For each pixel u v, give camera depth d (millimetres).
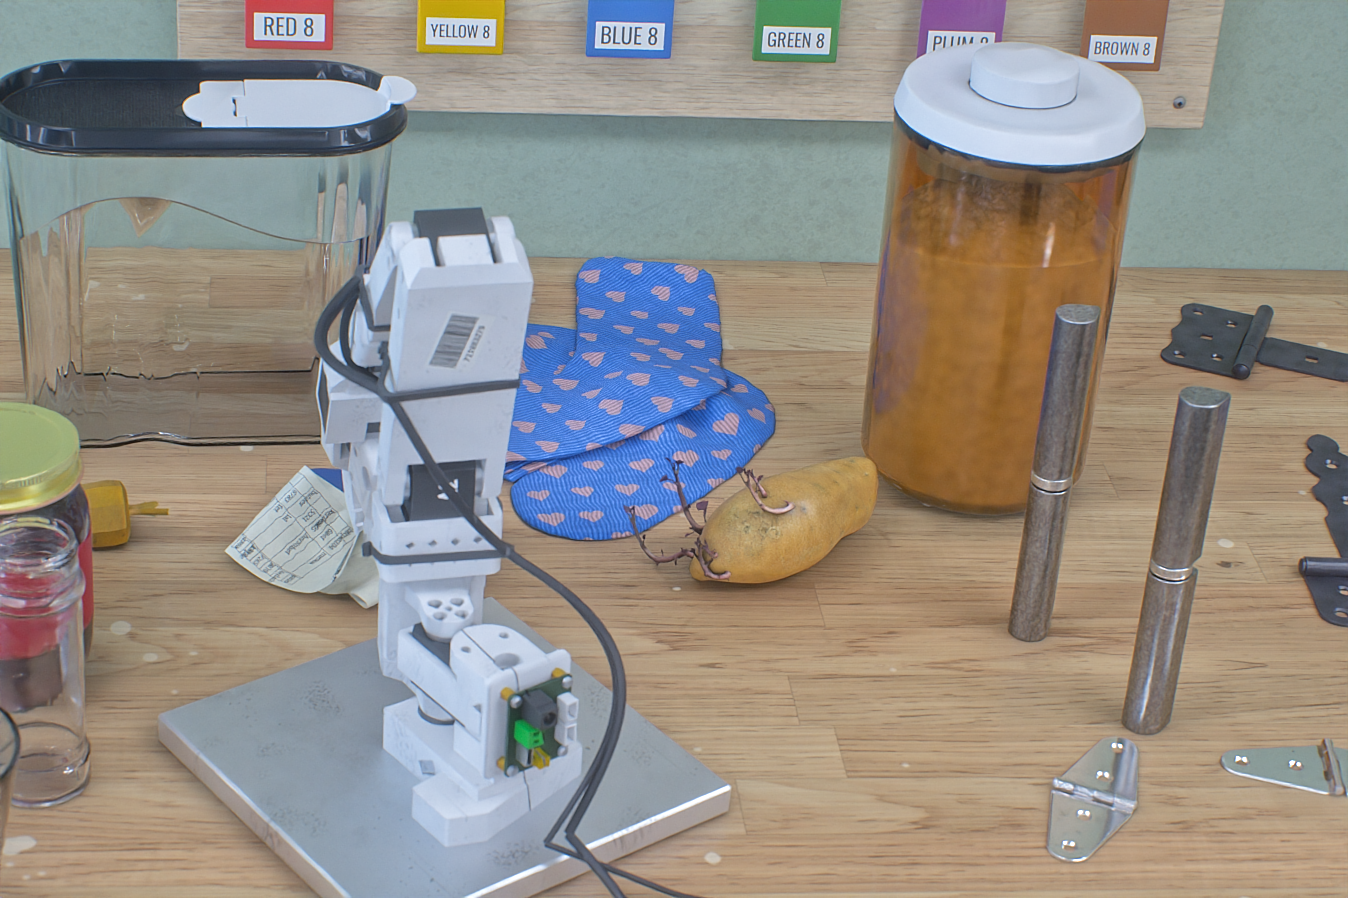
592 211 1807
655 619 1470
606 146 1786
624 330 1728
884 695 1426
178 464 1568
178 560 1486
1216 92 1811
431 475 1284
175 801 1314
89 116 1518
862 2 1739
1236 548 1570
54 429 1337
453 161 1780
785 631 1469
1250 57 1802
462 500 1263
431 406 1249
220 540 1506
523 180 1792
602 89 1749
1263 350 1769
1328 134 1834
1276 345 1777
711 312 1758
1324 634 1502
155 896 1256
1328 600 1527
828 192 1817
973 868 1313
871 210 1827
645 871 1295
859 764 1376
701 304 1765
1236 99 1815
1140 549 1562
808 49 1730
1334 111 1826
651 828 1304
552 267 1803
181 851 1284
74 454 1321
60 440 1329
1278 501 1617
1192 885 1314
